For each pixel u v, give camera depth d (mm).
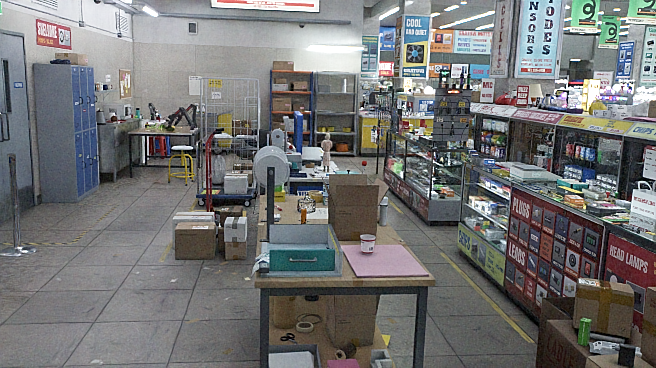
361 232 3029
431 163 6639
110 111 9850
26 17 6887
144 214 6919
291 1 12417
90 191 7977
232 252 5280
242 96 12724
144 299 4304
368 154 12840
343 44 12125
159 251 5485
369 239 2729
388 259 2700
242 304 4263
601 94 7241
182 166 9392
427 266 5281
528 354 3613
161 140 11498
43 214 6773
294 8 12450
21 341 3584
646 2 12972
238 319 3997
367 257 2719
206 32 12395
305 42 12664
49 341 3593
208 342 3638
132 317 3980
